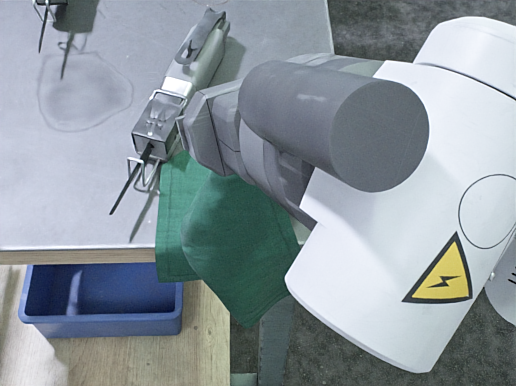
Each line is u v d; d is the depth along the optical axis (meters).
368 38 1.970
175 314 1.091
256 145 0.296
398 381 1.348
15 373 1.147
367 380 1.348
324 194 0.231
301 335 1.404
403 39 1.970
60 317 1.085
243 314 0.597
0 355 1.166
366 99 0.173
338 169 0.177
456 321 0.211
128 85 0.684
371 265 0.201
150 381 1.142
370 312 0.200
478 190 0.196
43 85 0.682
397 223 0.200
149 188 0.606
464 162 0.195
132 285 1.247
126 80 0.688
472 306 1.451
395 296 0.199
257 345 1.389
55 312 1.212
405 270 0.198
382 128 0.178
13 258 0.583
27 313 1.105
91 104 0.667
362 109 0.174
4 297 1.233
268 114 0.222
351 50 1.938
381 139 0.179
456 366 1.369
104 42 0.722
